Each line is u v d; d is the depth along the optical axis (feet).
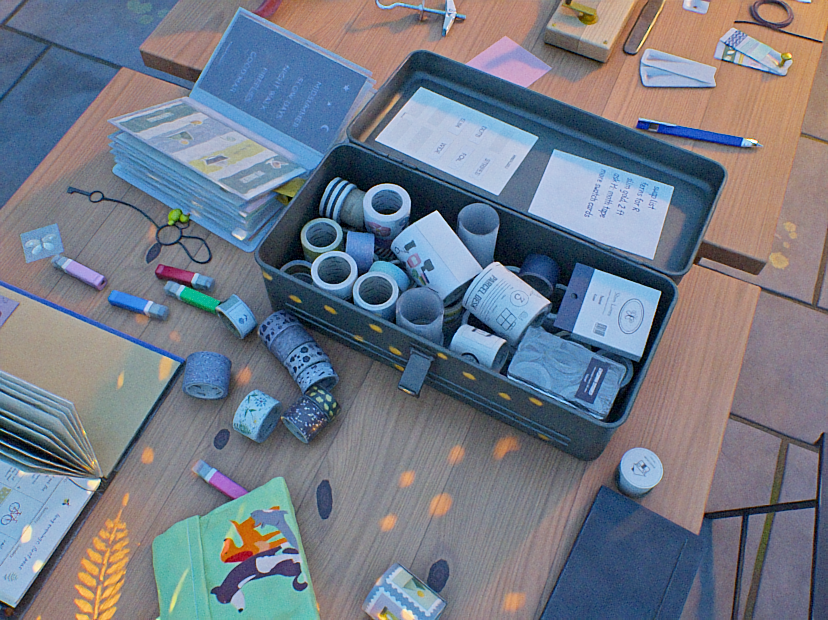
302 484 2.312
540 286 2.512
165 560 2.104
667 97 3.081
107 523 2.248
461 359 2.191
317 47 2.906
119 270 2.655
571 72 3.137
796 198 5.922
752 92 3.102
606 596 2.130
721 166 2.594
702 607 4.497
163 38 3.188
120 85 3.060
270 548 2.038
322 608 2.148
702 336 2.573
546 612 2.105
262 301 2.607
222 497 2.290
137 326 2.554
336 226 2.562
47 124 6.142
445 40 3.211
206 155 2.698
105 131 2.947
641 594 2.136
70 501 2.250
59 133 6.098
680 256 2.503
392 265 2.366
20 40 6.579
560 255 2.482
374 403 2.440
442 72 2.863
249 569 2.008
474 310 2.328
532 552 2.230
